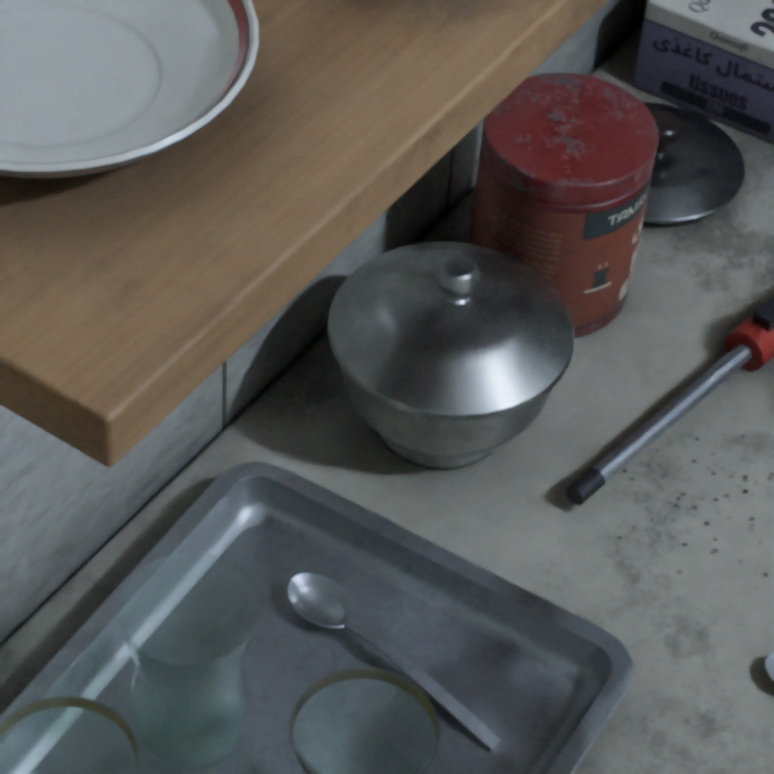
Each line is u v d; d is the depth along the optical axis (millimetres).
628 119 1087
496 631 994
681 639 1003
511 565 1026
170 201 607
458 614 1000
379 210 634
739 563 1035
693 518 1053
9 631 986
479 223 1107
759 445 1088
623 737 964
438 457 1059
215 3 642
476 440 1021
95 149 605
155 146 588
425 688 961
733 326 1144
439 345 1003
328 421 1082
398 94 645
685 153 1209
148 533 1027
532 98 1094
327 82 647
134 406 559
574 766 926
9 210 601
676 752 960
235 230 601
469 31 667
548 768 941
